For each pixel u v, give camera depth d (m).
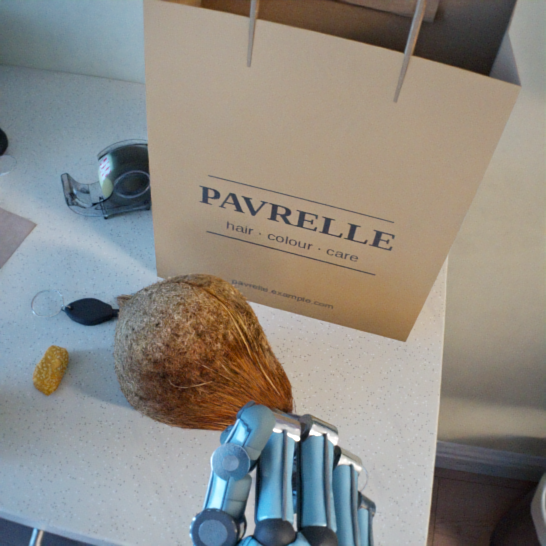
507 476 1.423
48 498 0.487
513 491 1.411
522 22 0.610
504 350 1.058
